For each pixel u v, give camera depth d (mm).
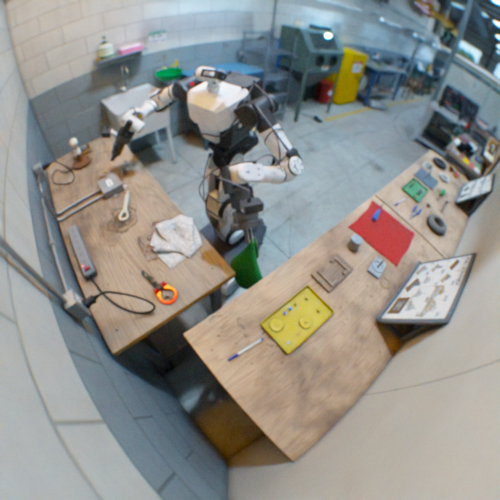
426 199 1461
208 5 1872
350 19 3023
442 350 551
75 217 1136
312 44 2557
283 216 2424
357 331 946
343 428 661
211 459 976
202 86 977
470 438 210
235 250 1970
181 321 1582
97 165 1372
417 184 1537
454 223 1368
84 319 797
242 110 900
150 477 395
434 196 1496
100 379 588
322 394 806
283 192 2610
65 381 396
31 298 458
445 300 746
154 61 2117
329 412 768
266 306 985
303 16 2602
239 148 1308
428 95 6481
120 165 1373
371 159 3174
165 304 936
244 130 1137
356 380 835
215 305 1304
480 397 266
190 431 1100
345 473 405
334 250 1156
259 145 3072
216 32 2234
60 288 717
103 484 245
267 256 2163
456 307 678
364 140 3467
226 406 1495
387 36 3872
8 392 207
